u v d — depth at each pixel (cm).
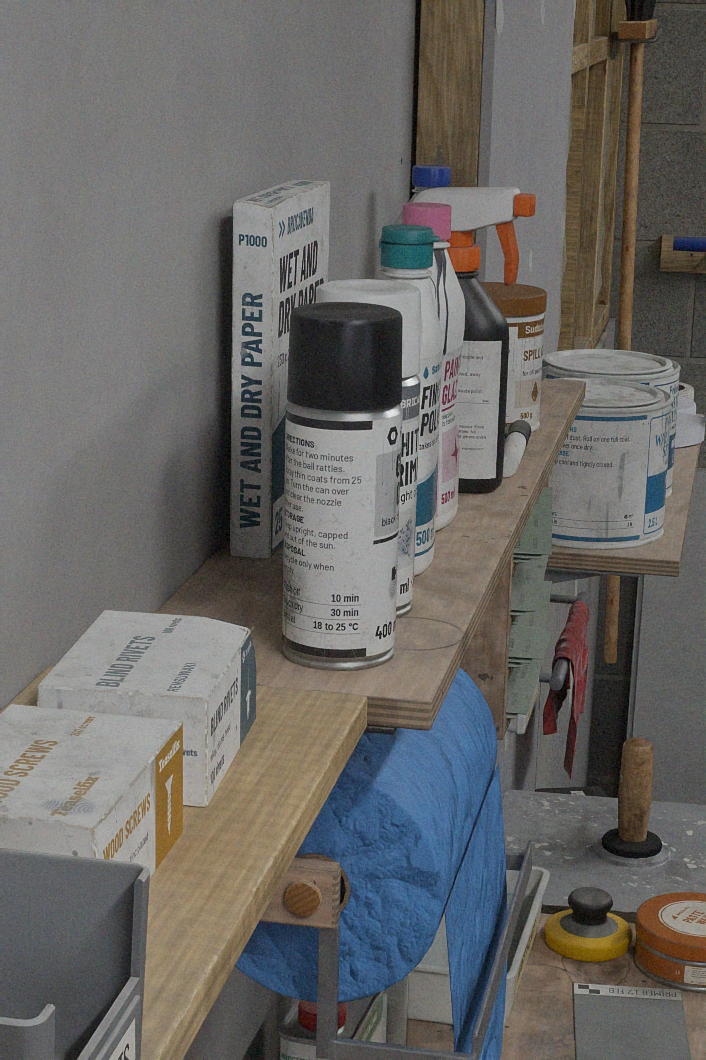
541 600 188.9
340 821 120.2
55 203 100.6
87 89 104.0
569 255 318.1
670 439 232.1
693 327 398.6
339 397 109.2
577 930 203.7
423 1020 189.8
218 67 128.4
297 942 122.9
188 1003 70.6
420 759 126.0
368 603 112.7
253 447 132.7
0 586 97.1
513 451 159.5
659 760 408.7
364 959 122.3
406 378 119.4
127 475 115.9
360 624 112.8
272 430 132.3
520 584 178.2
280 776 90.5
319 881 118.1
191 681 87.5
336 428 109.6
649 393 218.0
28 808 74.0
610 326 391.0
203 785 86.6
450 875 123.0
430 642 118.6
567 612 338.0
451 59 197.8
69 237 103.1
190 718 85.9
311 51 153.9
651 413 210.7
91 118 105.0
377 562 112.4
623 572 210.6
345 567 111.7
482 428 151.1
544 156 248.1
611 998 194.9
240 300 130.4
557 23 251.2
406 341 118.4
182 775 83.5
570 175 314.9
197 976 72.4
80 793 75.4
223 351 135.0
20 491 98.8
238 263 129.8
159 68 116.0
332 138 163.8
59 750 79.5
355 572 111.9
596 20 346.8
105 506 112.3
